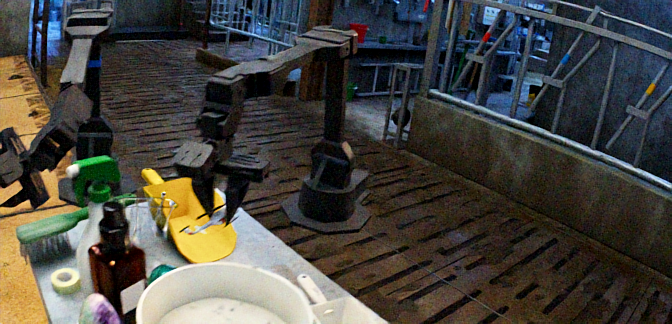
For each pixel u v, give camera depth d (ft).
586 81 17.152
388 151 13.902
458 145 12.769
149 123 13.419
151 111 14.494
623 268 8.884
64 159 8.572
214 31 29.822
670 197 8.639
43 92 12.729
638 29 14.980
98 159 2.147
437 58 13.183
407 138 15.352
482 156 12.242
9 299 4.626
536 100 11.010
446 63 12.866
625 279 8.451
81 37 2.738
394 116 14.155
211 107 2.285
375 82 19.964
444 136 13.078
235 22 30.994
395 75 13.734
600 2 16.011
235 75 2.310
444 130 13.050
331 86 3.387
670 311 7.340
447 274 8.176
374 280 7.759
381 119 17.049
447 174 12.805
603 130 16.889
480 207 11.024
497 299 7.582
